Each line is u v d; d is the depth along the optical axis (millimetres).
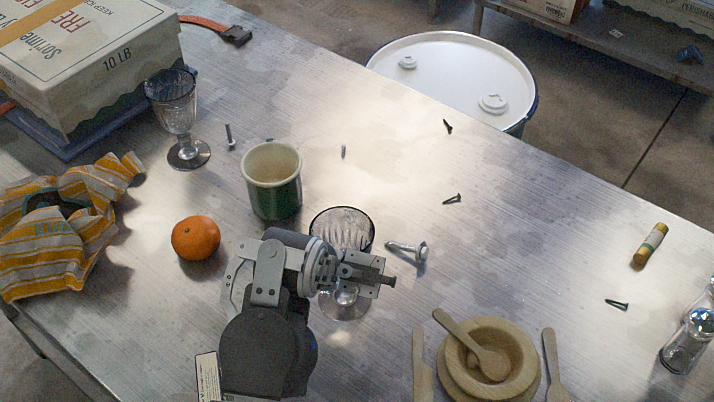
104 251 943
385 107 1150
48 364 1779
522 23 2862
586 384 800
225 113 1143
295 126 1119
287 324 529
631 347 833
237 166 1056
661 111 2466
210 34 1304
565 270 915
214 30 1314
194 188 1024
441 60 1545
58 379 1749
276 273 541
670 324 854
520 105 1438
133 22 1079
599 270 914
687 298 881
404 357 827
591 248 940
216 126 1121
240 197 1011
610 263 922
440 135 1101
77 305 881
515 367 794
